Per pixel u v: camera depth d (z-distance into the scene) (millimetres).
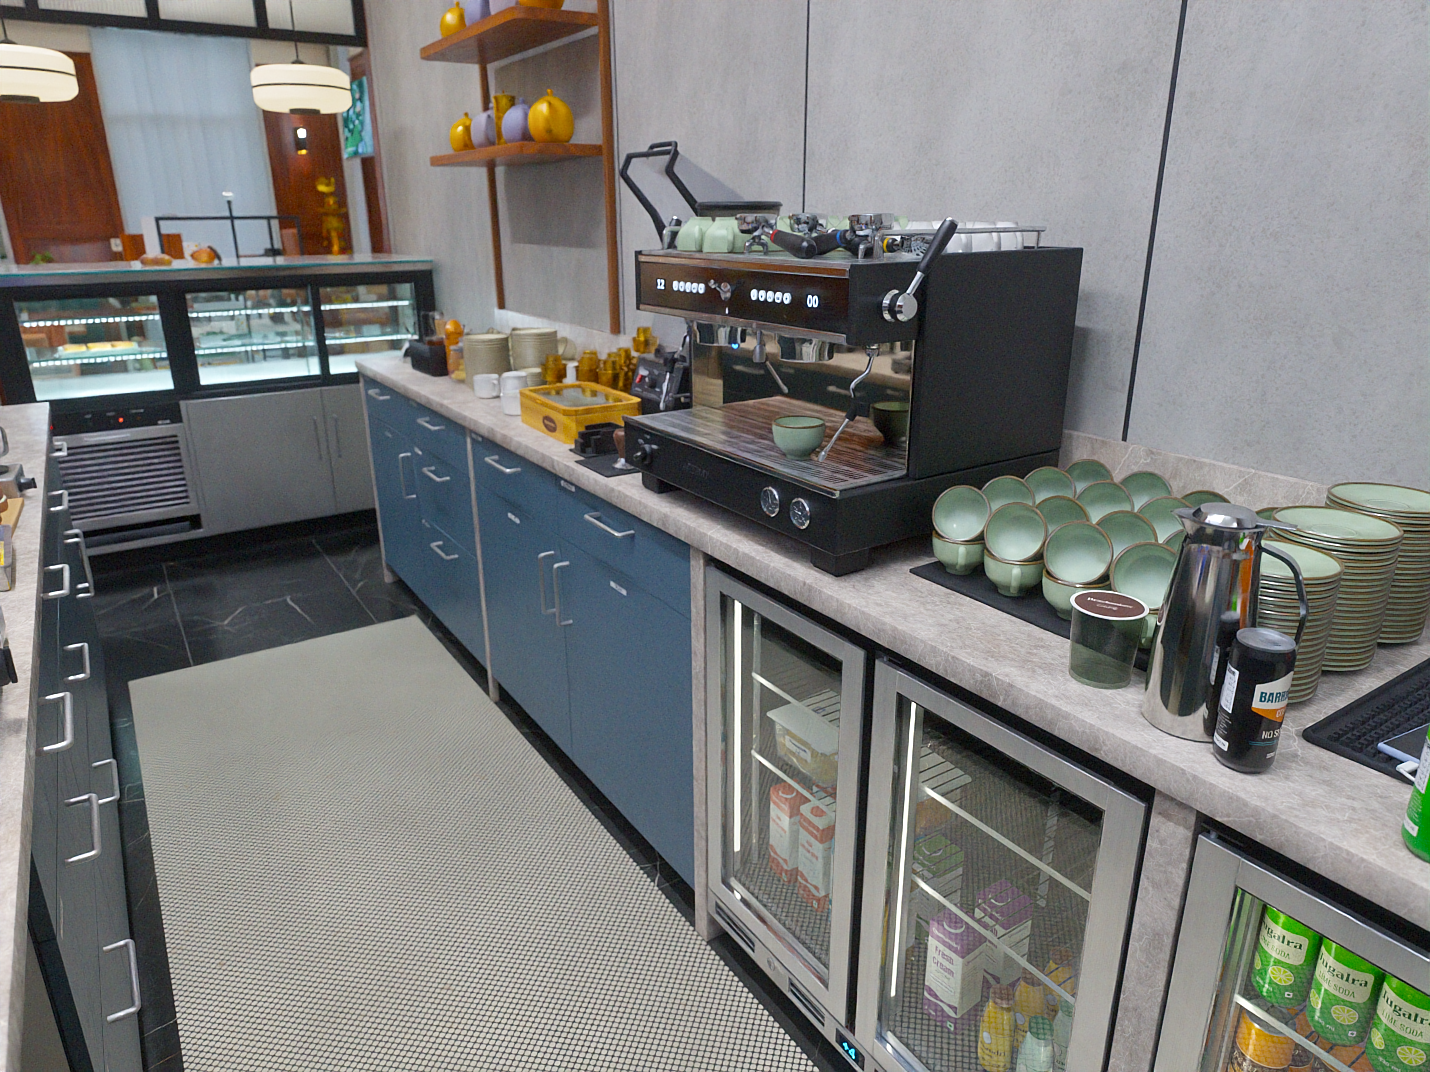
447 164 3490
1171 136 1514
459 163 3425
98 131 7523
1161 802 1040
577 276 3392
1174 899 1048
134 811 2545
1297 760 1008
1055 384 1647
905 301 1358
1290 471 1454
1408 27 1230
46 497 2082
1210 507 1010
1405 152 1257
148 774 2702
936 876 1737
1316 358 1394
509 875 2279
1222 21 1419
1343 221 1333
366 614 3779
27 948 1038
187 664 3372
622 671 2194
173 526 4320
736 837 1985
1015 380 1586
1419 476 1311
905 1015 1646
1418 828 848
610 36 2903
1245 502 1499
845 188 2160
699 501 1920
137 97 7652
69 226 7582
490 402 2933
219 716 3010
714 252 1708
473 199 4104
